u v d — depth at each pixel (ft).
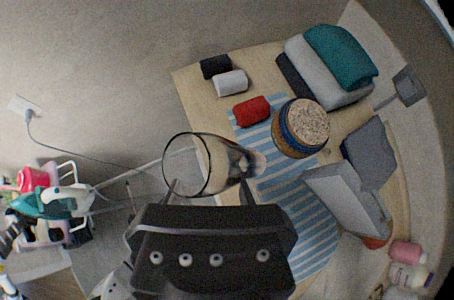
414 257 0.417
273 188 1.200
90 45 0.838
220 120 1.362
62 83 0.965
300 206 1.150
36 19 0.379
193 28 1.114
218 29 1.202
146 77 1.445
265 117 1.227
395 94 0.939
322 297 0.905
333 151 1.225
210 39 1.290
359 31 1.079
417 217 0.766
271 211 0.332
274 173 1.225
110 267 3.803
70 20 0.570
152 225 0.294
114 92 1.421
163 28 1.012
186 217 0.321
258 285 0.184
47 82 0.848
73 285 3.586
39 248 2.590
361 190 0.645
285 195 1.181
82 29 0.687
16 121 0.870
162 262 0.226
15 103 0.717
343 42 0.804
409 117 0.865
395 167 1.007
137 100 1.708
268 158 1.254
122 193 4.311
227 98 1.401
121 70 1.218
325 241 1.054
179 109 2.280
